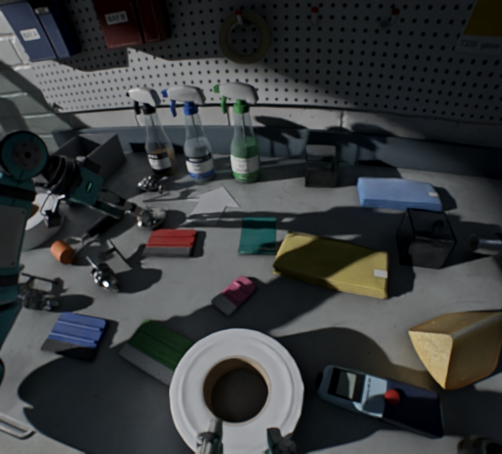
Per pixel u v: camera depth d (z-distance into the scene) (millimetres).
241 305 419
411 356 330
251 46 580
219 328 391
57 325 386
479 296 386
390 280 432
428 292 405
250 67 615
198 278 464
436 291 404
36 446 891
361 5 472
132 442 272
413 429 251
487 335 269
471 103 538
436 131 620
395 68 538
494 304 372
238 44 582
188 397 271
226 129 739
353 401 275
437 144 621
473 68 492
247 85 536
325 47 546
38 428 283
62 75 719
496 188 604
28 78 766
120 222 591
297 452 260
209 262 491
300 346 361
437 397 266
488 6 422
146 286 455
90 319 396
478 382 294
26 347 363
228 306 409
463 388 291
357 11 481
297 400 263
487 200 570
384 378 294
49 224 378
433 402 262
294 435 274
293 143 724
